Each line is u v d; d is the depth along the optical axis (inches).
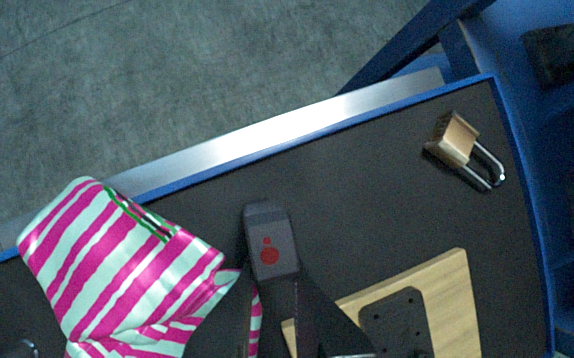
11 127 38.80
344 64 50.70
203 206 9.05
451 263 10.18
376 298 9.52
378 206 10.24
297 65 48.94
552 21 14.16
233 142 10.54
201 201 9.04
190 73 45.31
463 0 11.51
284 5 48.87
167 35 44.68
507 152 11.65
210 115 45.77
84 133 41.61
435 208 10.73
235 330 3.78
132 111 43.29
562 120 13.76
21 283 7.68
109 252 7.76
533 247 11.89
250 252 4.94
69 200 8.04
